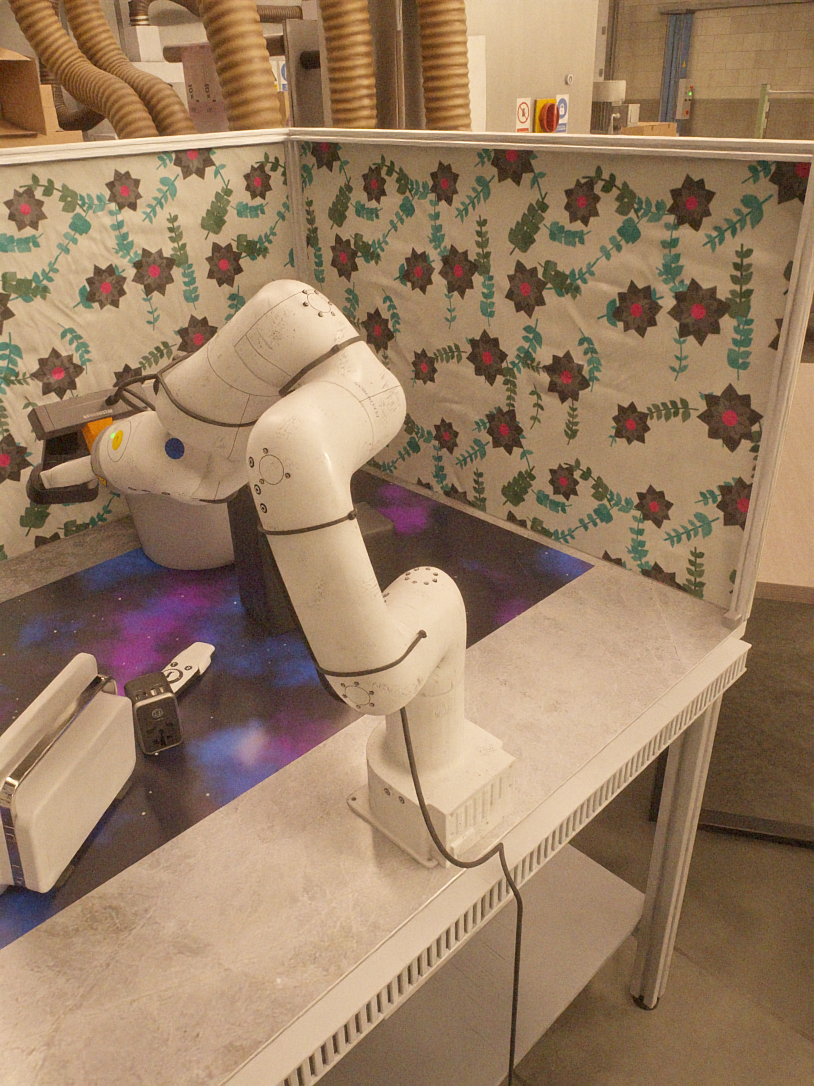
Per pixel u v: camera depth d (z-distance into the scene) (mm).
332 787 928
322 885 815
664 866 1426
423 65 1966
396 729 823
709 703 1100
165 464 805
